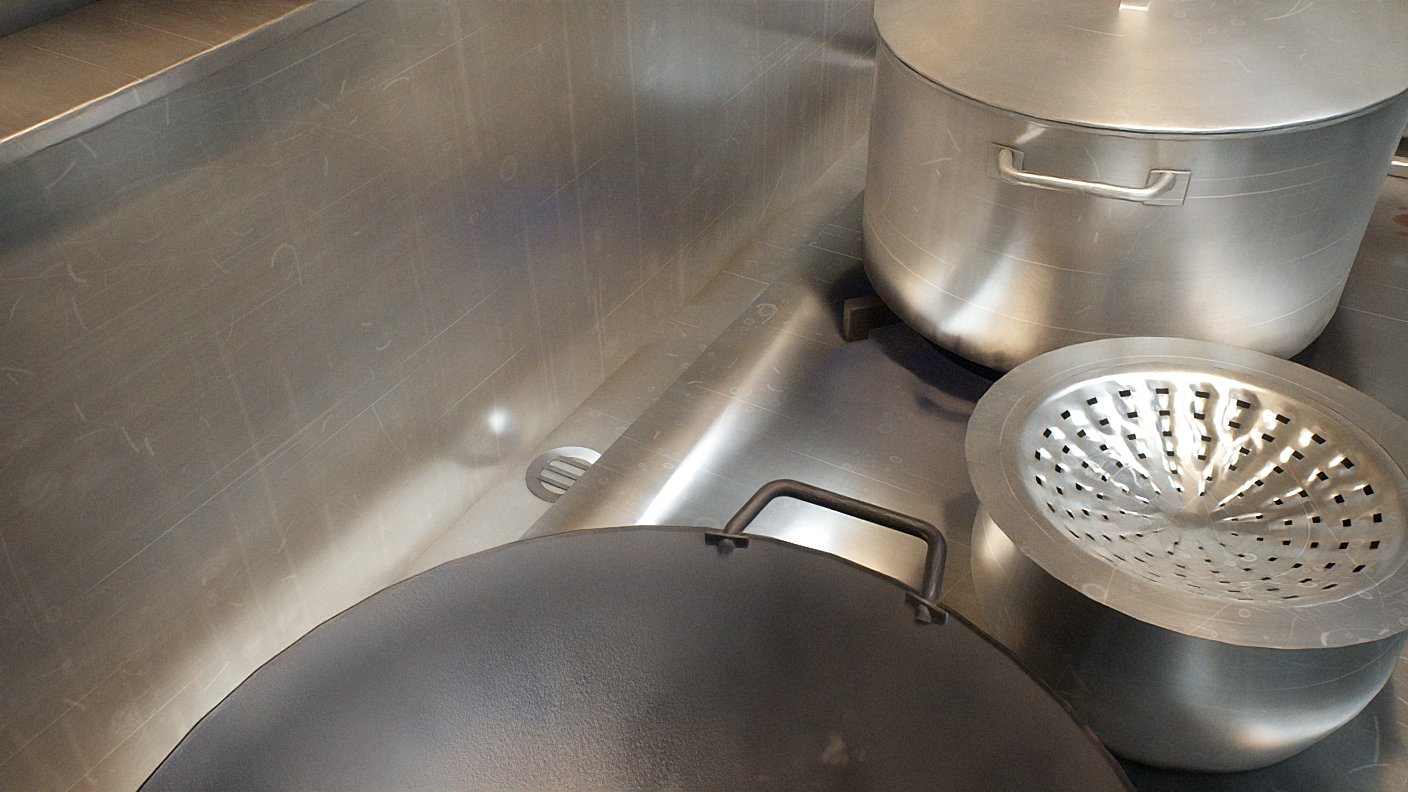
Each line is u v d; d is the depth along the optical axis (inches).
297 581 29.36
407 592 23.71
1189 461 27.05
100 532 24.12
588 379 38.08
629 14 34.03
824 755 23.33
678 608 24.57
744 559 24.47
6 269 20.90
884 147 34.08
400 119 27.57
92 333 22.60
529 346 34.69
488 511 34.54
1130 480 26.71
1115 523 25.61
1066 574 23.06
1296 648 21.73
